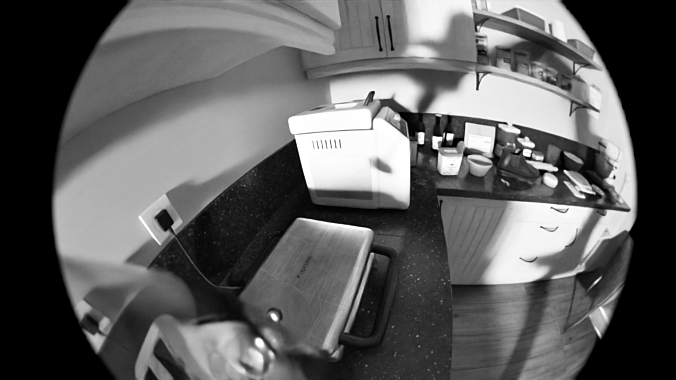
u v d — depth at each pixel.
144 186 0.229
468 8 0.364
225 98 0.408
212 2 0.055
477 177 0.704
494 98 0.806
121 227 0.175
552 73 0.481
